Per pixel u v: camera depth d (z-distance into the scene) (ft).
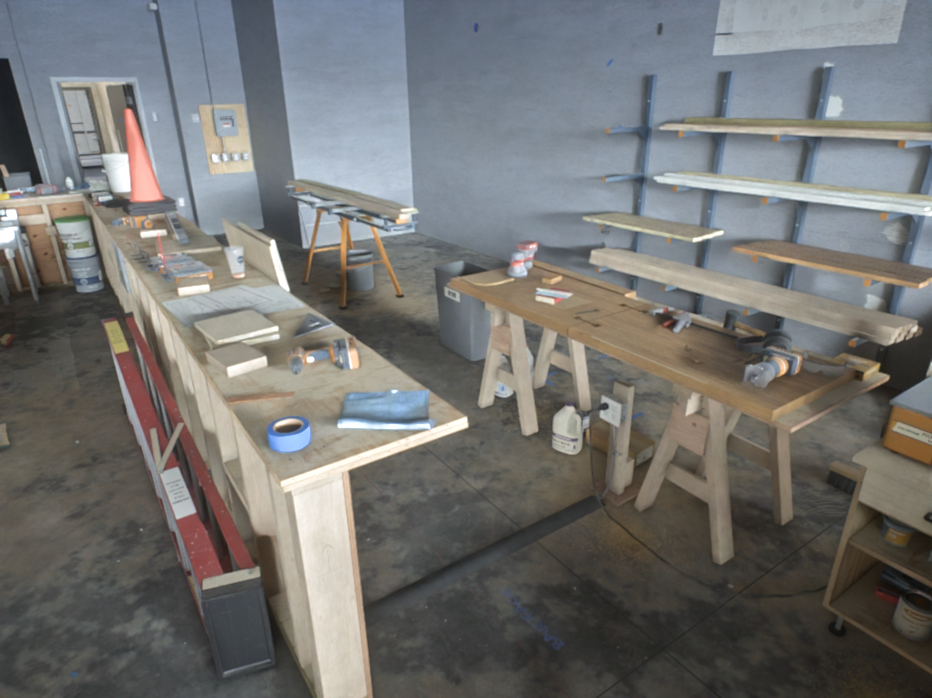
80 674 6.850
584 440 11.293
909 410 6.068
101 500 9.833
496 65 21.297
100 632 7.388
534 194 21.217
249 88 27.147
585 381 12.178
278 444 5.270
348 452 5.275
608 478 9.744
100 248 21.247
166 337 10.722
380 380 6.602
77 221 19.724
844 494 9.663
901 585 7.231
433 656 6.995
